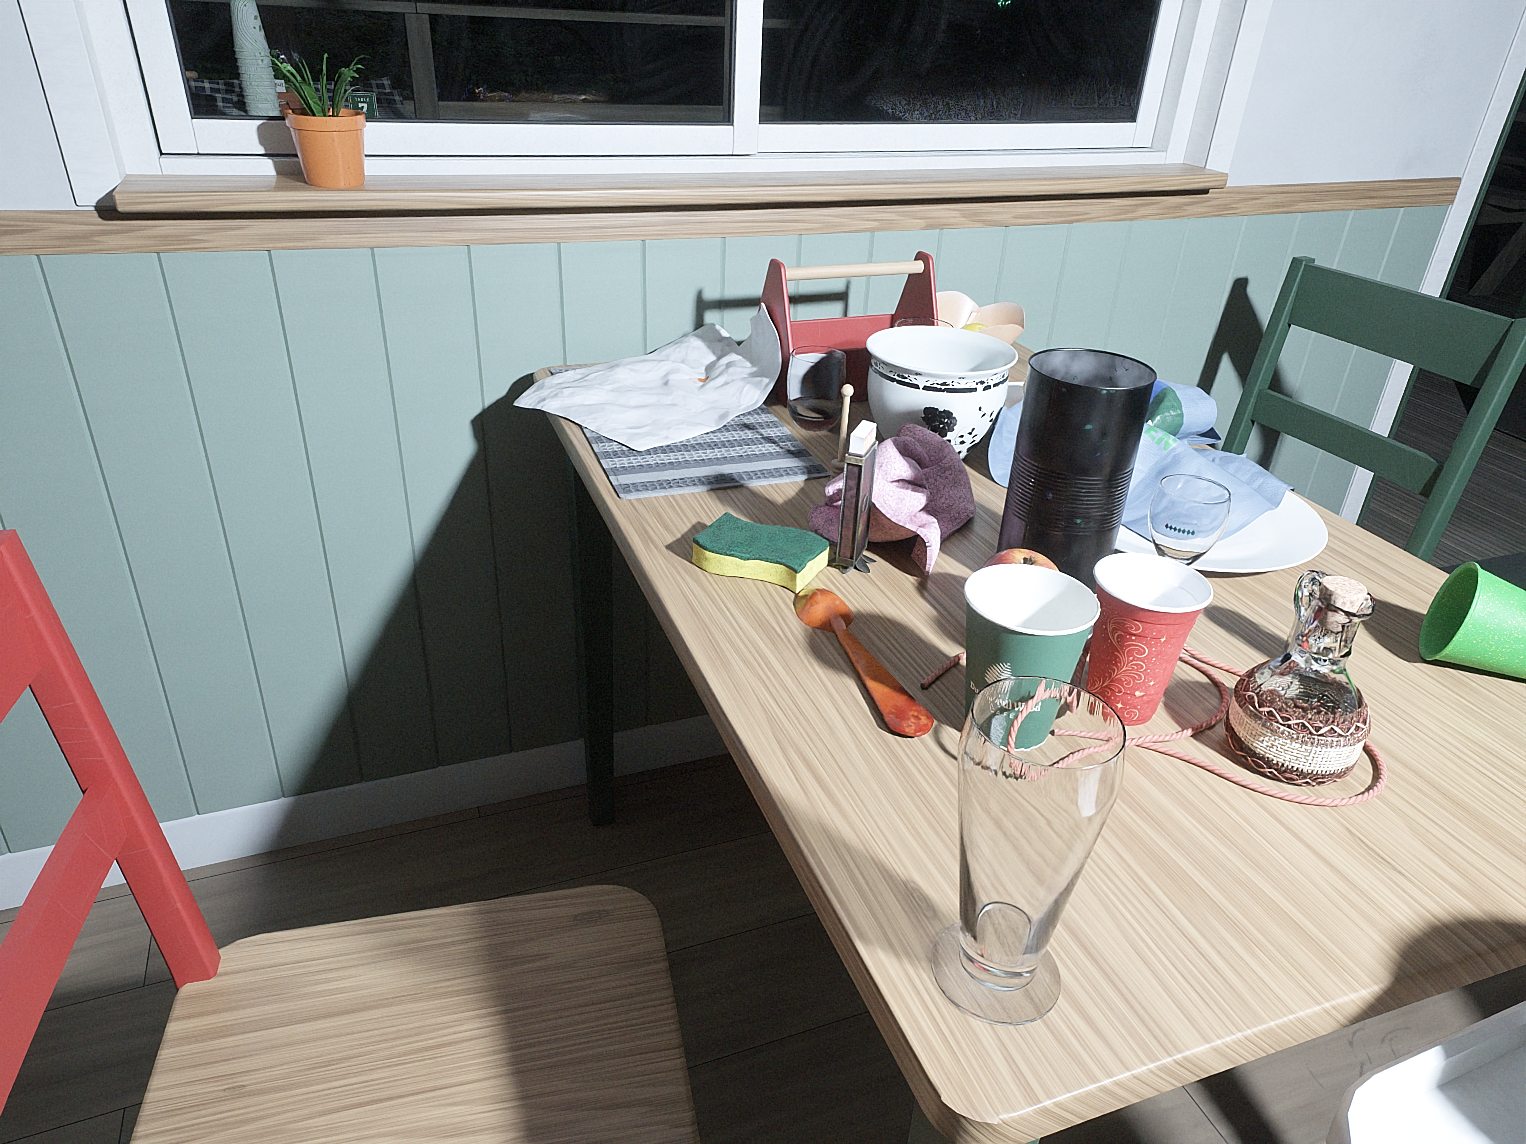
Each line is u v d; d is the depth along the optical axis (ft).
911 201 5.013
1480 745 2.571
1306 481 6.954
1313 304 5.316
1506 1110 1.752
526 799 5.813
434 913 3.200
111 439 4.258
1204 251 5.780
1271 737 2.368
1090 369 3.018
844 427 3.581
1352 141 5.812
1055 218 5.337
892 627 2.899
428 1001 2.936
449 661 5.274
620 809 5.778
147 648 4.704
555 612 5.362
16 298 3.930
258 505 4.581
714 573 3.103
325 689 5.102
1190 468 3.490
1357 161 5.888
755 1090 4.384
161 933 2.859
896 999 1.849
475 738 5.545
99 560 4.457
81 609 4.525
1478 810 2.366
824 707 2.568
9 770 4.740
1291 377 6.461
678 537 3.296
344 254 4.241
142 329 4.116
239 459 4.465
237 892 5.170
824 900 2.061
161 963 4.806
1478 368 4.649
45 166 3.792
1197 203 5.607
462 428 4.742
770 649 2.776
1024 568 2.490
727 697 2.584
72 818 2.505
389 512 4.802
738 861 5.484
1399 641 2.965
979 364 4.008
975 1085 1.716
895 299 5.228
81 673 2.512
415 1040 2.832
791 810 2.247
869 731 2.495
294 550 4.729
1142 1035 1.814
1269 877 2.151
